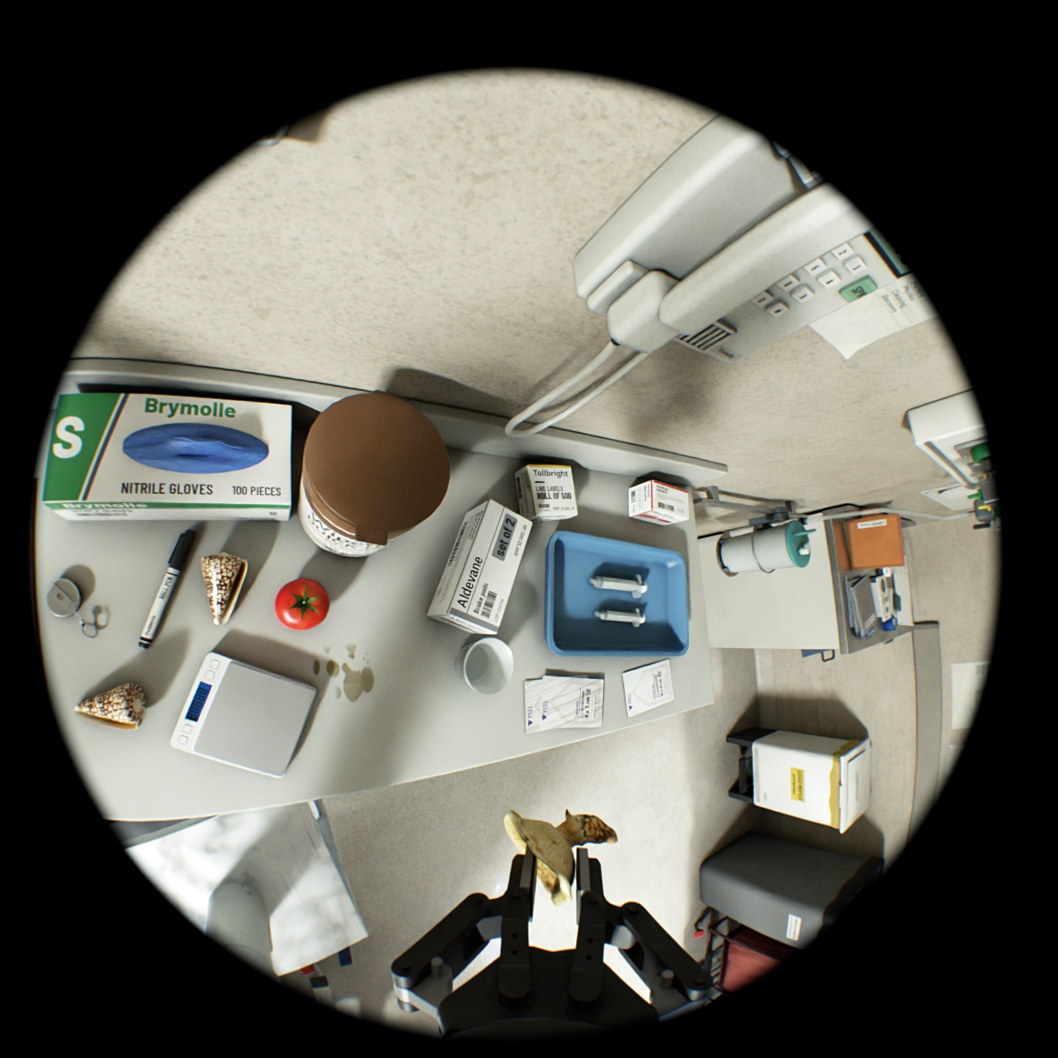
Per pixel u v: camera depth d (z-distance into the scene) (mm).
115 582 397
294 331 364
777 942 1634
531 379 481
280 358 402
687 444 704
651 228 238
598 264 275
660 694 752
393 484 378
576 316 376
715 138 186
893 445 722
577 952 152
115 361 348
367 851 1263
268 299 320
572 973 140
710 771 2097
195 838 533
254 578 469
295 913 578
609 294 280
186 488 382
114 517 394
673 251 255
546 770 1627
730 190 206
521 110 192
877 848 1723
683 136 205
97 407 345
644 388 513
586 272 286
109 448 349
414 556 568
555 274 323
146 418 369
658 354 441
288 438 437
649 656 757
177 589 428
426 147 212
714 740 2142
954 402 499
